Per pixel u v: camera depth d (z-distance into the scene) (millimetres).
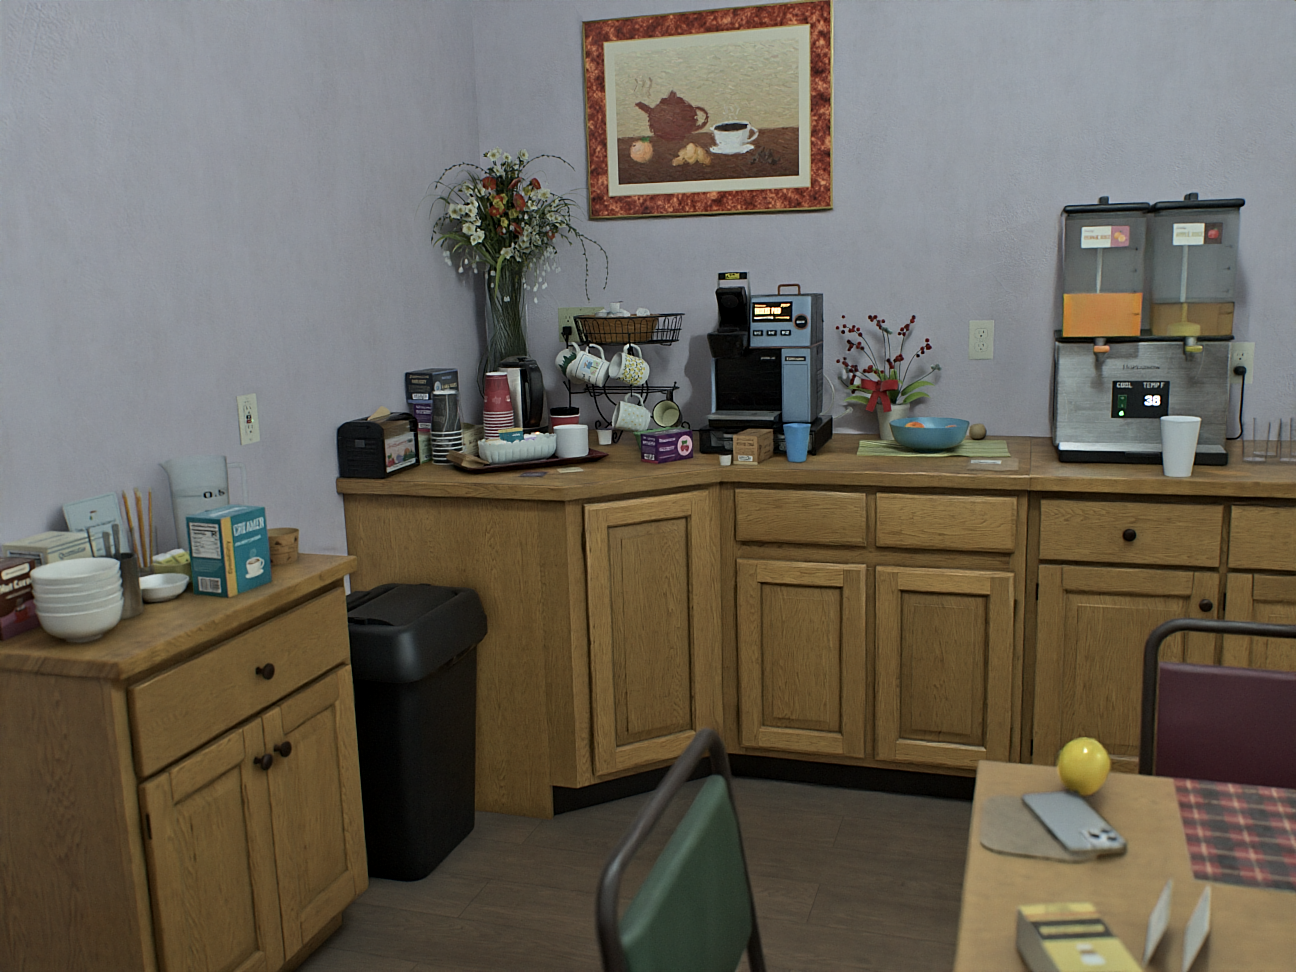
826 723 3216
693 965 1295
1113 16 3273
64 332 2260
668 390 3615
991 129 3422
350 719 2531
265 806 2256
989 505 2970
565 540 3013
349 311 3195
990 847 1425
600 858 2968
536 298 3943
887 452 3316
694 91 3640
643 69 3675
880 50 3472
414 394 3472
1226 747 1855
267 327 2856
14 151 2137
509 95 3840
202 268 2627
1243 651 2876
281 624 2286
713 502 3197
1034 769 1645
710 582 3232
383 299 3359
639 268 3817
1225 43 3204
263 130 2818
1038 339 3491
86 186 2301
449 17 3680
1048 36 3331
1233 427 3377
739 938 1464
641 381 3556
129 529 2397
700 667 3235
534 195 3732
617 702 3146
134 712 1925
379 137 3313
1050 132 3376
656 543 3113
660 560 3126
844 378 3684
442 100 3653
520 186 3887
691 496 3139
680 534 3150
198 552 2226
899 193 3532
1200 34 3218
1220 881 1338
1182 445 2825
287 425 2945
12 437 2152
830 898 2751
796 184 3600
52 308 2230
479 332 3946
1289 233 3243
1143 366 3108
